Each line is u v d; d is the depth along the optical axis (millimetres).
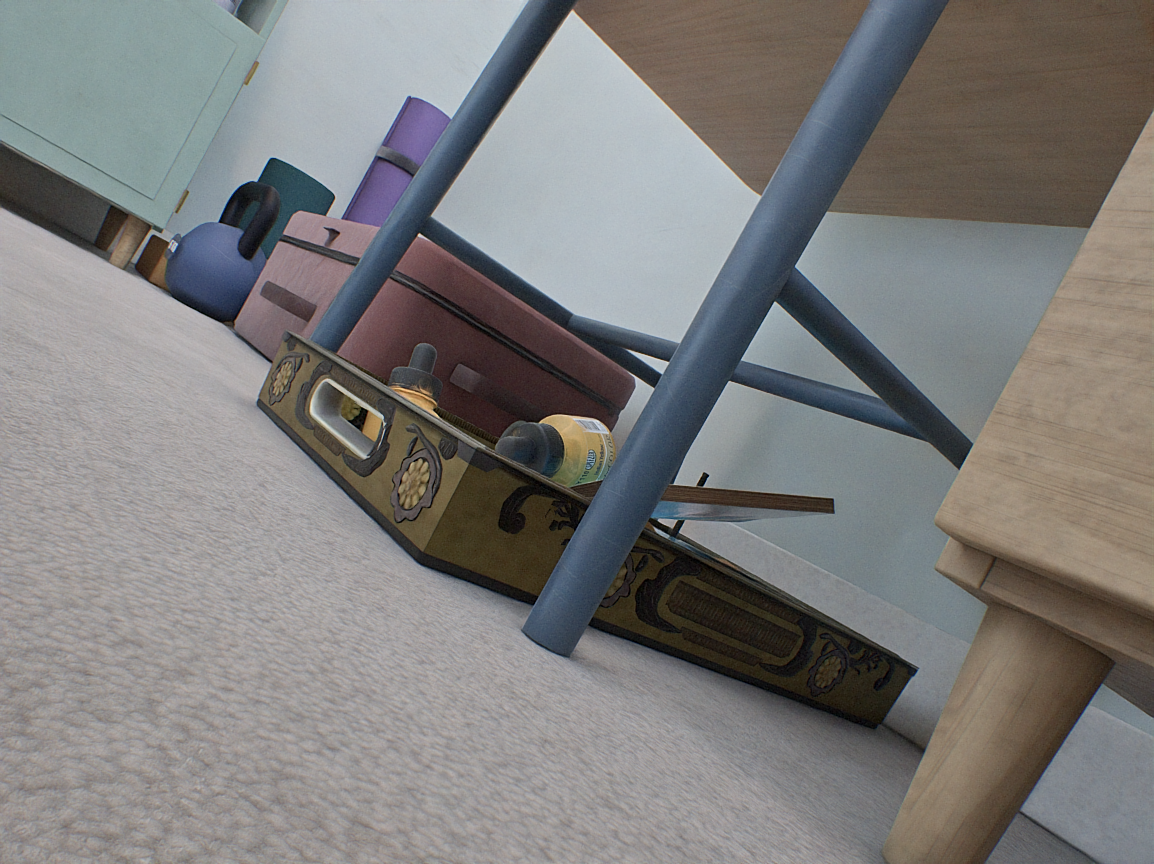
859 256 933
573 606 338
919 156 672
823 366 908
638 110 1403
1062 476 256
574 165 1488
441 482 372
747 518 544
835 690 584
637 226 1270
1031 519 258
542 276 1416
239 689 168
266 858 122
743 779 302
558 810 192
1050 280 760
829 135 357
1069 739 603
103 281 929
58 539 193
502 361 918
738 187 1133
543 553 401
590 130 1496
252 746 150
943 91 580
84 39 1171
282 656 195
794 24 593
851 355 408
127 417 348
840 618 768
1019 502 262
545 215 1493
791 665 543
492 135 1805
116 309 723
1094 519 245
